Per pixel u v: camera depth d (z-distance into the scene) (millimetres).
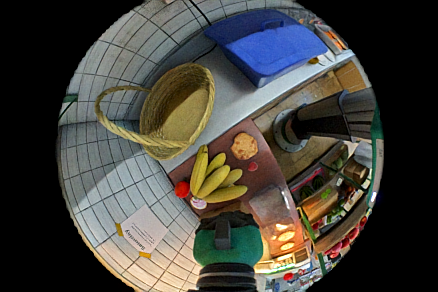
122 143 275
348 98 144
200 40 200
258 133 267
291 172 1018
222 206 338
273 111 974
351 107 139
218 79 267
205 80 236
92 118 142
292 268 198
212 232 98
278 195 277
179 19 92
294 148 927
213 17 121
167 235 237
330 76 557
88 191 81
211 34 124
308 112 563
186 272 153
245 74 227
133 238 132
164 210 302
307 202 543
